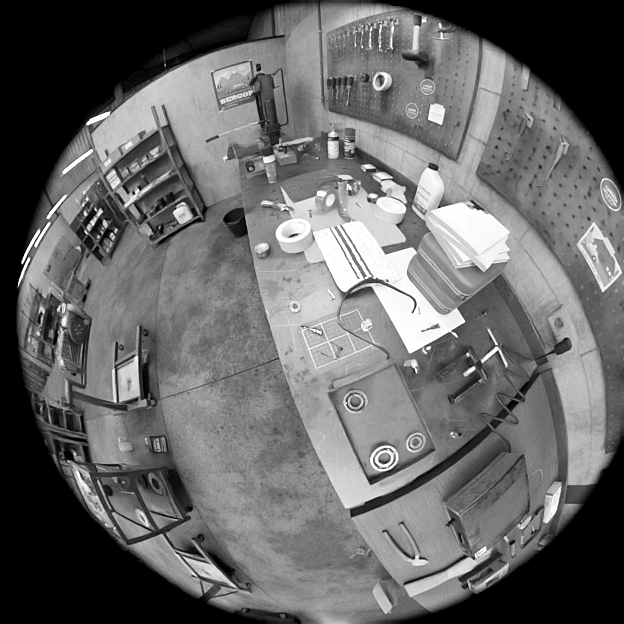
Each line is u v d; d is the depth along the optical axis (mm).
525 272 416
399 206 641
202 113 1069
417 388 415
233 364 1334
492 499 185
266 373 1309
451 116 335
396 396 407
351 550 670
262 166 925
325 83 744
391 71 336
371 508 294
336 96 755
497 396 377
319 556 637
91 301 1718
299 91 1107
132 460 822
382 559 197
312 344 466
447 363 436
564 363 299
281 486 952
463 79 163
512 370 409
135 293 1683
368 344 463
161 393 1195
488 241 323
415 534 234
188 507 727
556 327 311
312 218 666
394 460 333
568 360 282
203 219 2124
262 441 1098
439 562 147
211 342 1409
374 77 400
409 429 372
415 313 498
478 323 480
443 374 406
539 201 253
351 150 899
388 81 377
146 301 1616
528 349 431
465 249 333
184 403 1179
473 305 506
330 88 732
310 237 580
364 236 602
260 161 951
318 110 1082
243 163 1028
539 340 384
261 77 623
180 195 1733
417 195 629
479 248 312
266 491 926
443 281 408
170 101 629
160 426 1062
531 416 334
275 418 1172
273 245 615
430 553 182
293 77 985
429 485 304
